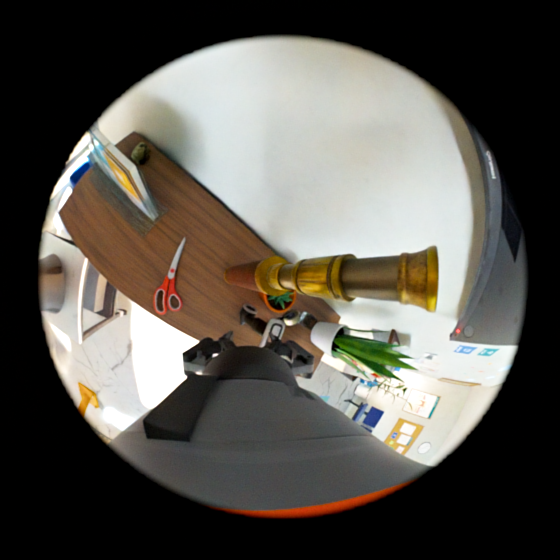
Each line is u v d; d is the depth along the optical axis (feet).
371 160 0.436
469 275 0.463
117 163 0.287
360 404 7.040
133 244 0.825
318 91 0.265
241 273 0.797
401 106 0.172
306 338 1.911
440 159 0.239
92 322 1.516
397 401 6.135
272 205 1.014
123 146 0.544
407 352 1.610
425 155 0.274
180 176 0.994
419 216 0.496
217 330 1.250
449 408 2.919
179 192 1.013
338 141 0.437
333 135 0.422
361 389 7.973
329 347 1.573
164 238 0.980
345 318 2.519
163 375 2.487
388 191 0.507
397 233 0.655
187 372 0.341
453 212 0.350
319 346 1.769
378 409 6.474
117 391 1.564
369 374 4.465
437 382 4.891
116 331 1.926
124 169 0.319
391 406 6.171
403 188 0.450
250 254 1.437
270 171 0.748
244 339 1.404
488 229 0.167
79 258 0.653
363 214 0.694
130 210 0.774
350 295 0.307
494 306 0.254
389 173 0.437
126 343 2.048
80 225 0.450
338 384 6.816
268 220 1.207
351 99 0.249
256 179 0.853
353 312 2.040
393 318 1.492
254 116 0.454
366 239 0.828
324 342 1.662
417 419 4.178
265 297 1.234
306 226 1.033
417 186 0.399
